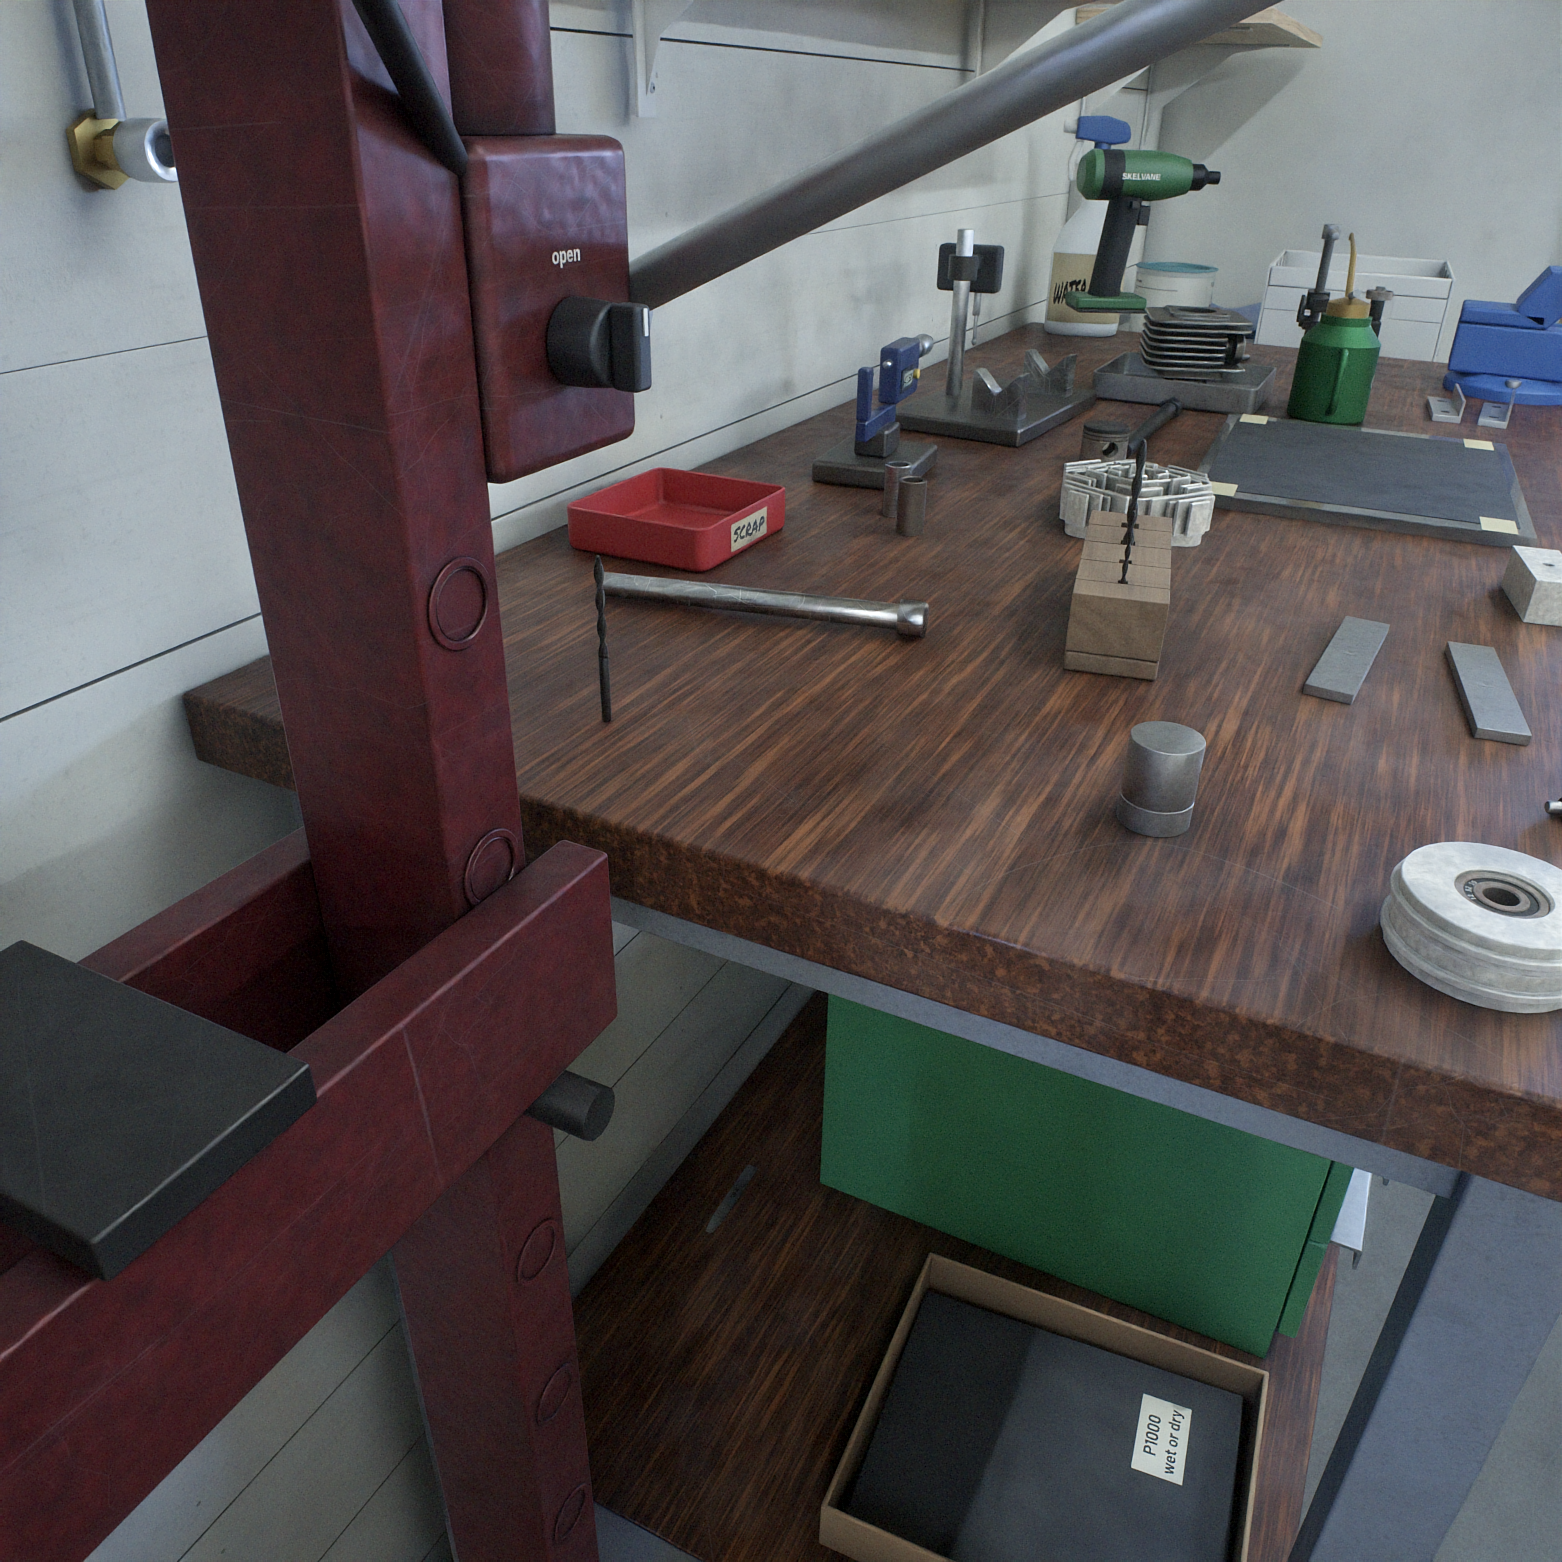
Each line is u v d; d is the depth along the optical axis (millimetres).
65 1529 298
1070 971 443
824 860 495
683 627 711
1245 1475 970
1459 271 2105
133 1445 313
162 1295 310
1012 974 455
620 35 822
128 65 525
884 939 477
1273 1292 1042
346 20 296
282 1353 358
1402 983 431
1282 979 432
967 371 1422
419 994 385
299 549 380
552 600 746
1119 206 1456
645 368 388
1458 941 415
